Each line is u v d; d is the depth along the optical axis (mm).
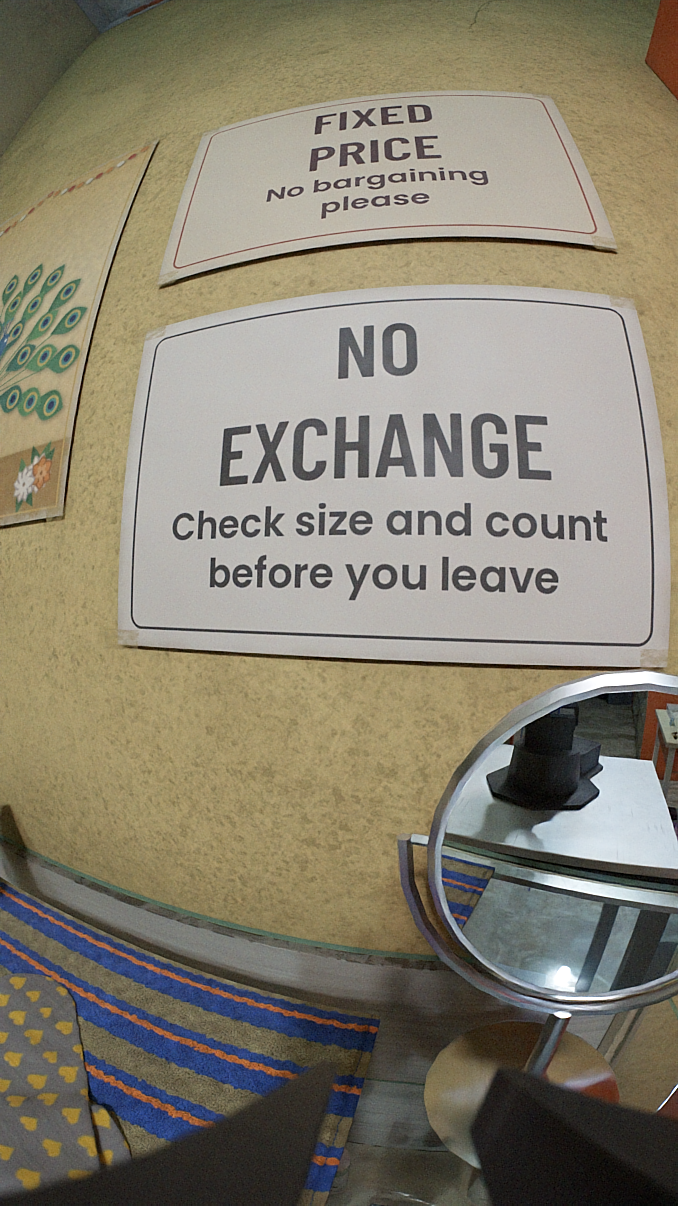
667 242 238
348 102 287
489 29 236
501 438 281
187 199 331
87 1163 87
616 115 224
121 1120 126
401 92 278
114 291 357
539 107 241
